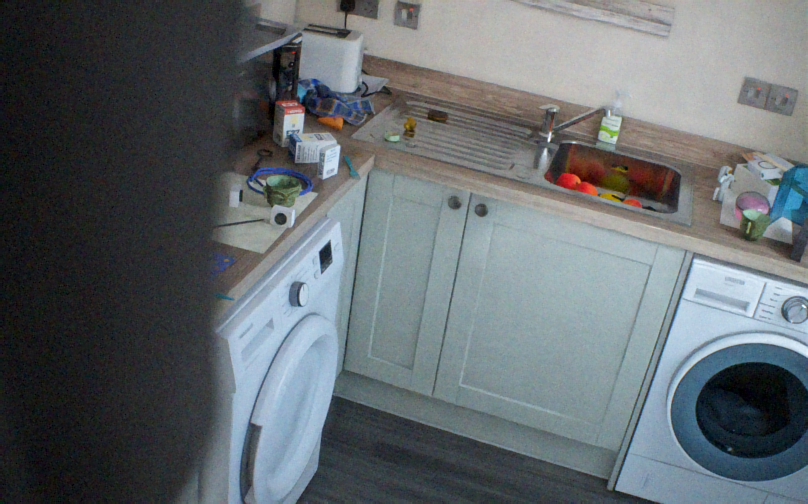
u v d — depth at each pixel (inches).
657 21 105.87
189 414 6.30
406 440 111.87
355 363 112.07
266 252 75.64
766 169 100.19
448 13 113.95
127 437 5.53
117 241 4.93
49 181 4.32
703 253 91.40
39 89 4.07
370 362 111.30
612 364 101.32
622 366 100.74
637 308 97.45
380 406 116.28
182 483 6.41
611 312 98.64
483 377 107.42
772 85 104.75
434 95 118.42
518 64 113.99
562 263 98.00
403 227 102.19
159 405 5.79
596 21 108.63
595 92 112.43
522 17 111.27
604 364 101.64
